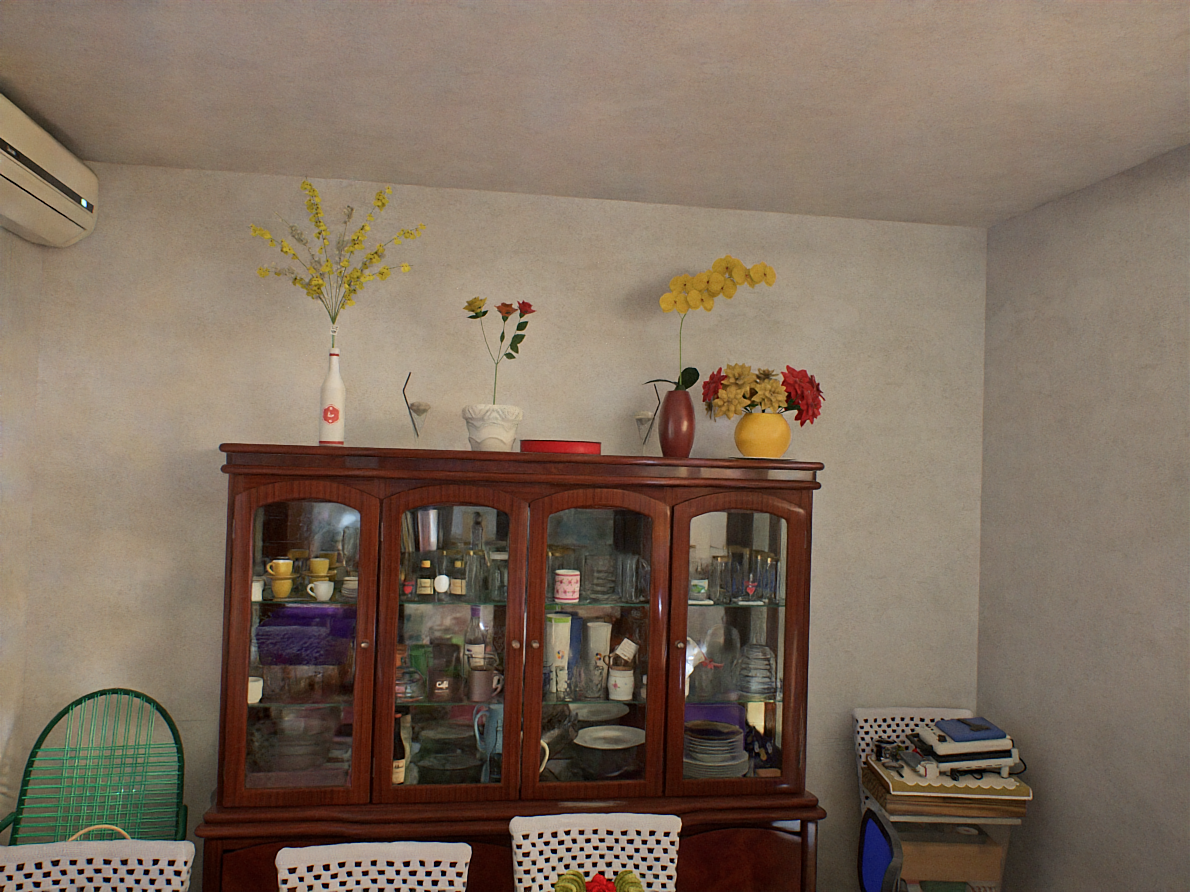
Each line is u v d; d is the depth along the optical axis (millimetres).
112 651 3185
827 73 2307
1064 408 3211
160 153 3089
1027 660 3364
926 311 3662
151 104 2654
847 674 3592
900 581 3630
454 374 3375
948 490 3666
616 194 3397
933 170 3019
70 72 2445
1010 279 3543
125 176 3211
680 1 1973
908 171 3037
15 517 3032
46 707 3150
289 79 2447
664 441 3183
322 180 3313
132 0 2043
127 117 2764
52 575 3159
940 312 3671
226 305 3257
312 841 2796
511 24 2100
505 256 3409
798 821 3050
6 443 2951
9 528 2992
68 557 3167
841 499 3597
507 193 3414
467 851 2226
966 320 3687
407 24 2116
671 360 3501
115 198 3205
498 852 2842
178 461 3226
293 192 3297
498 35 2156
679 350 3506
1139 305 2880
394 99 2561
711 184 3242
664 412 3185
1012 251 3536
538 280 3427
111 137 2946
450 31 2144
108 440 3192
